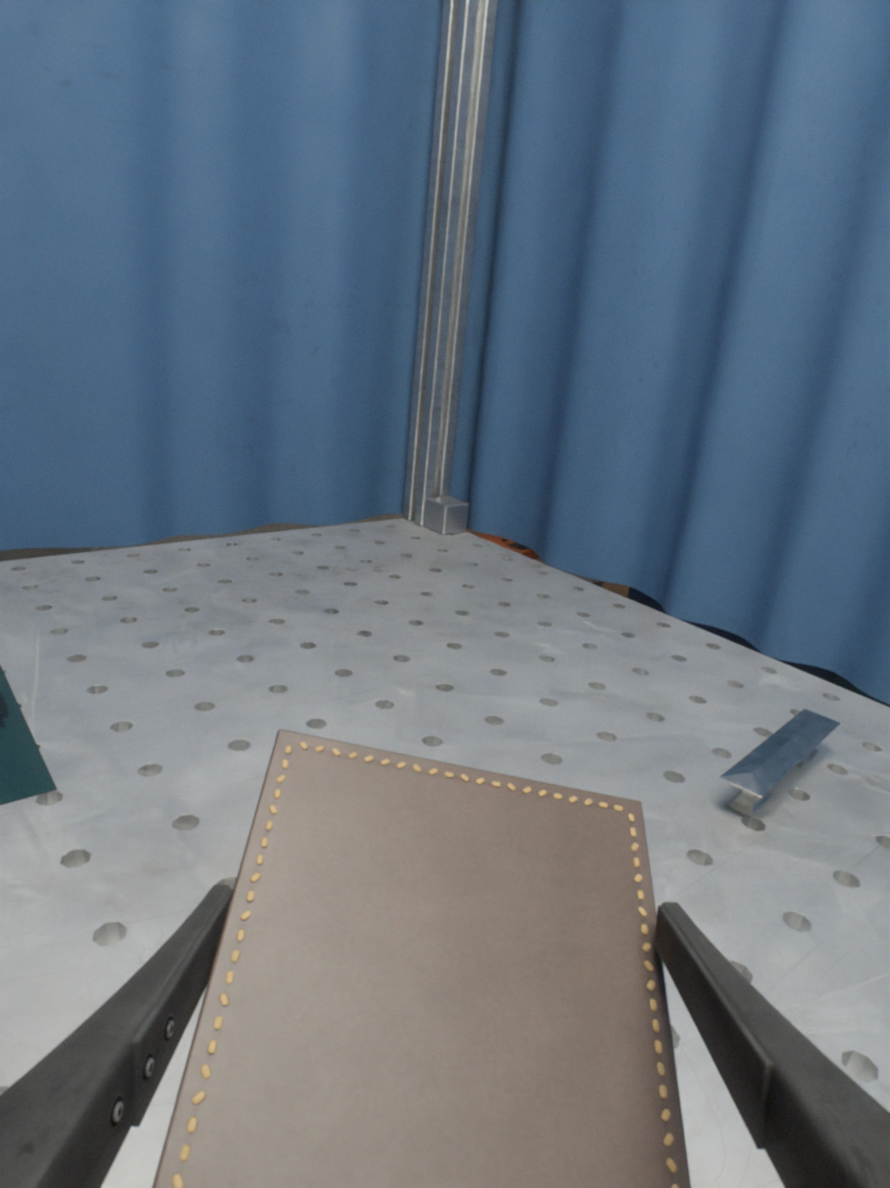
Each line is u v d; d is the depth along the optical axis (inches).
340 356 31.70
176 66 25.00
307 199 29.25
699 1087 9.76
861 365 20.80
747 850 14.62
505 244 31.24
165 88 24.96
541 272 30.60
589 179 27.50
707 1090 9.73
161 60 24.56
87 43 22.84
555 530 30.81
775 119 21.47
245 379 30.02
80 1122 3.54
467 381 35.33
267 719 17.70
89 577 25.38
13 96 22.61
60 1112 3.54
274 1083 5.05
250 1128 4.84
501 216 31.24
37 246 24.27
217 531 31.23
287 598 25.15
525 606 26.47
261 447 31.77
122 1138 4.04
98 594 23.99
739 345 23.45
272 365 30.99
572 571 30.61
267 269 29.38
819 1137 3.63
